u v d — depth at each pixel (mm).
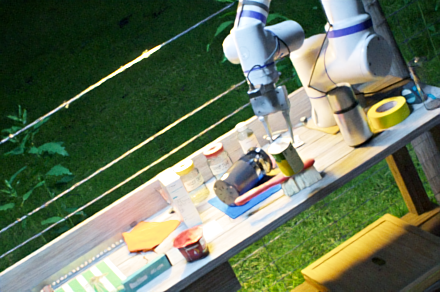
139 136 7445
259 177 3742
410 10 7079
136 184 6645
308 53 3844
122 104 8189
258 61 3408
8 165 8097
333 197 5293
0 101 9882
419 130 3639
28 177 5333
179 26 9397
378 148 3625
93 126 8022
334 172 3615
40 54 10810
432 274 3822
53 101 9098
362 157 3619
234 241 3500
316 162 3748
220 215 3721
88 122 8164
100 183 6905
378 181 5248
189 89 7776
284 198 3612
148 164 6873
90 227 3907
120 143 7470
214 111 7095
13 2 13995
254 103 3474
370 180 5223
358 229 4879
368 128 3691
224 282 3502
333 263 4170
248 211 3649
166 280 3473
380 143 3652
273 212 3557
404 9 7212
